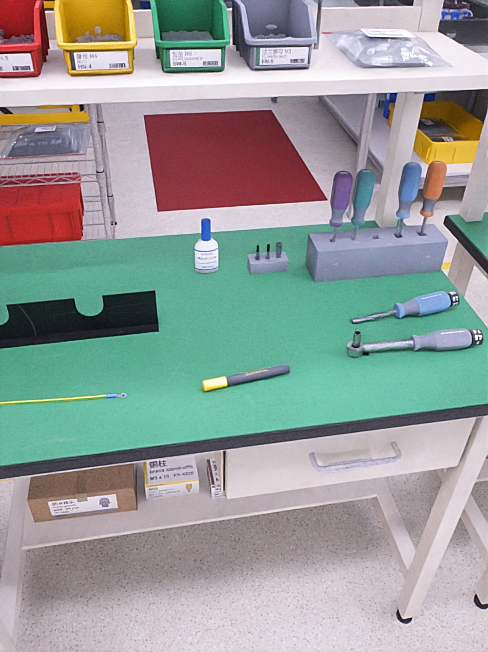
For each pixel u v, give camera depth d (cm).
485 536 142.2
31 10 88.6
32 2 88.0
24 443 82.3
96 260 118.8
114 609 144.5
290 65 85.1
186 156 354.5
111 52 80.0
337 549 158.3
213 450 84.9
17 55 78.1
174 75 82.7
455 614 145.6
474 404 90.2
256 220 296.8
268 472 96.4
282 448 93.2
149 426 85.2
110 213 286.2
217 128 390.8
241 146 368.6
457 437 99.9
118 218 295.0
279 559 155.7
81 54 79.4
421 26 105.7
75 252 120.9
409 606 137.4
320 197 317.2
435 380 94.1
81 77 81.0
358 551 158.0
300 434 86.3
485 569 140.9
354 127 342.1
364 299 110.6
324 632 141.5
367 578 152.2
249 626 142.1
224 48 82.8
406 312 105.1
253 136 381.8
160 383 92.1
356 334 95.4
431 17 105.1
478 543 142.9
